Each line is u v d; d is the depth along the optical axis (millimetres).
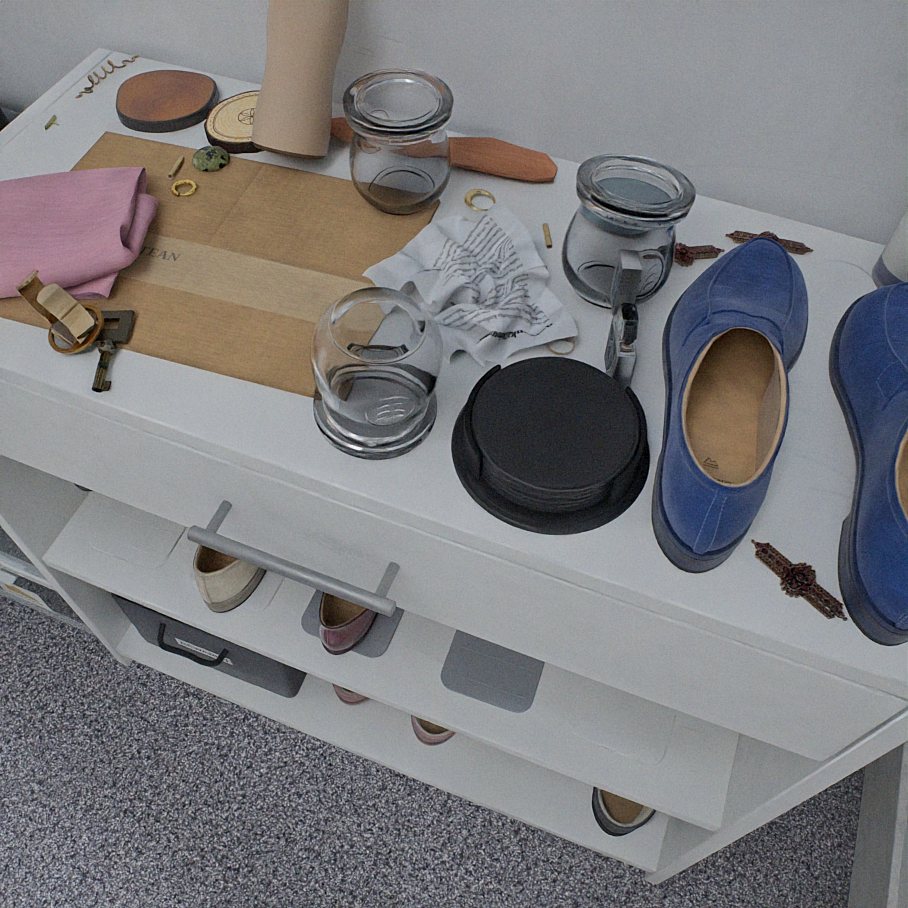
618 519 493
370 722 1085
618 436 490
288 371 546
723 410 516
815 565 478
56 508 915
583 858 1057
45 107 719
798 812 1093
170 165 666
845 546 472
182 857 1047
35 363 552
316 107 629
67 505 932
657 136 656
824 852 1064
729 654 485
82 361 553
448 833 1072
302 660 856
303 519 558
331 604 877
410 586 580
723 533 437
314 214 635
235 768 1112
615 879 1044
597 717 825
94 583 911
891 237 590
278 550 619
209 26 729
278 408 534
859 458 504
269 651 861
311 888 1031
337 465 511
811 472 515
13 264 561
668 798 786
